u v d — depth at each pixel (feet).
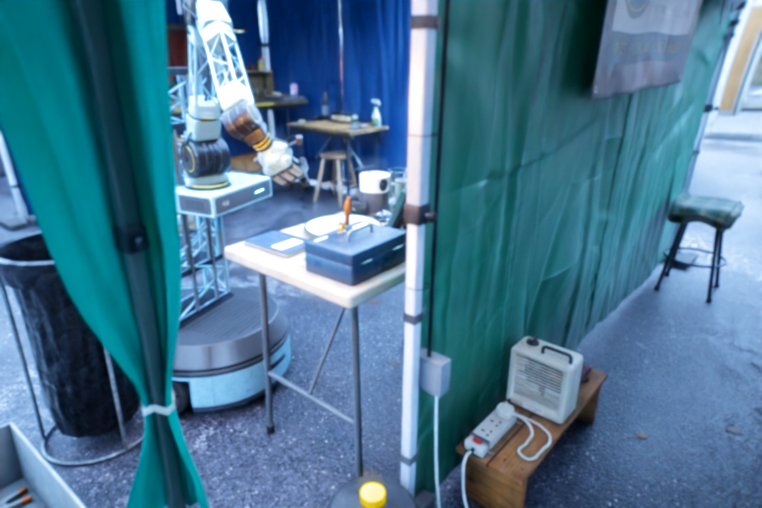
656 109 8.202
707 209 9.372
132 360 3.541
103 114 2.930
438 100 3.763
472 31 3.890
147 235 3.283
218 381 6.464
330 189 17.373
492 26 4.084
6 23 2.709
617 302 9.241
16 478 5.720
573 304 7.378
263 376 6.818
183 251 6.684
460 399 5.373
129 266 3.291
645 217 9.422
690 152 10.752
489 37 4.100
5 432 5.514
